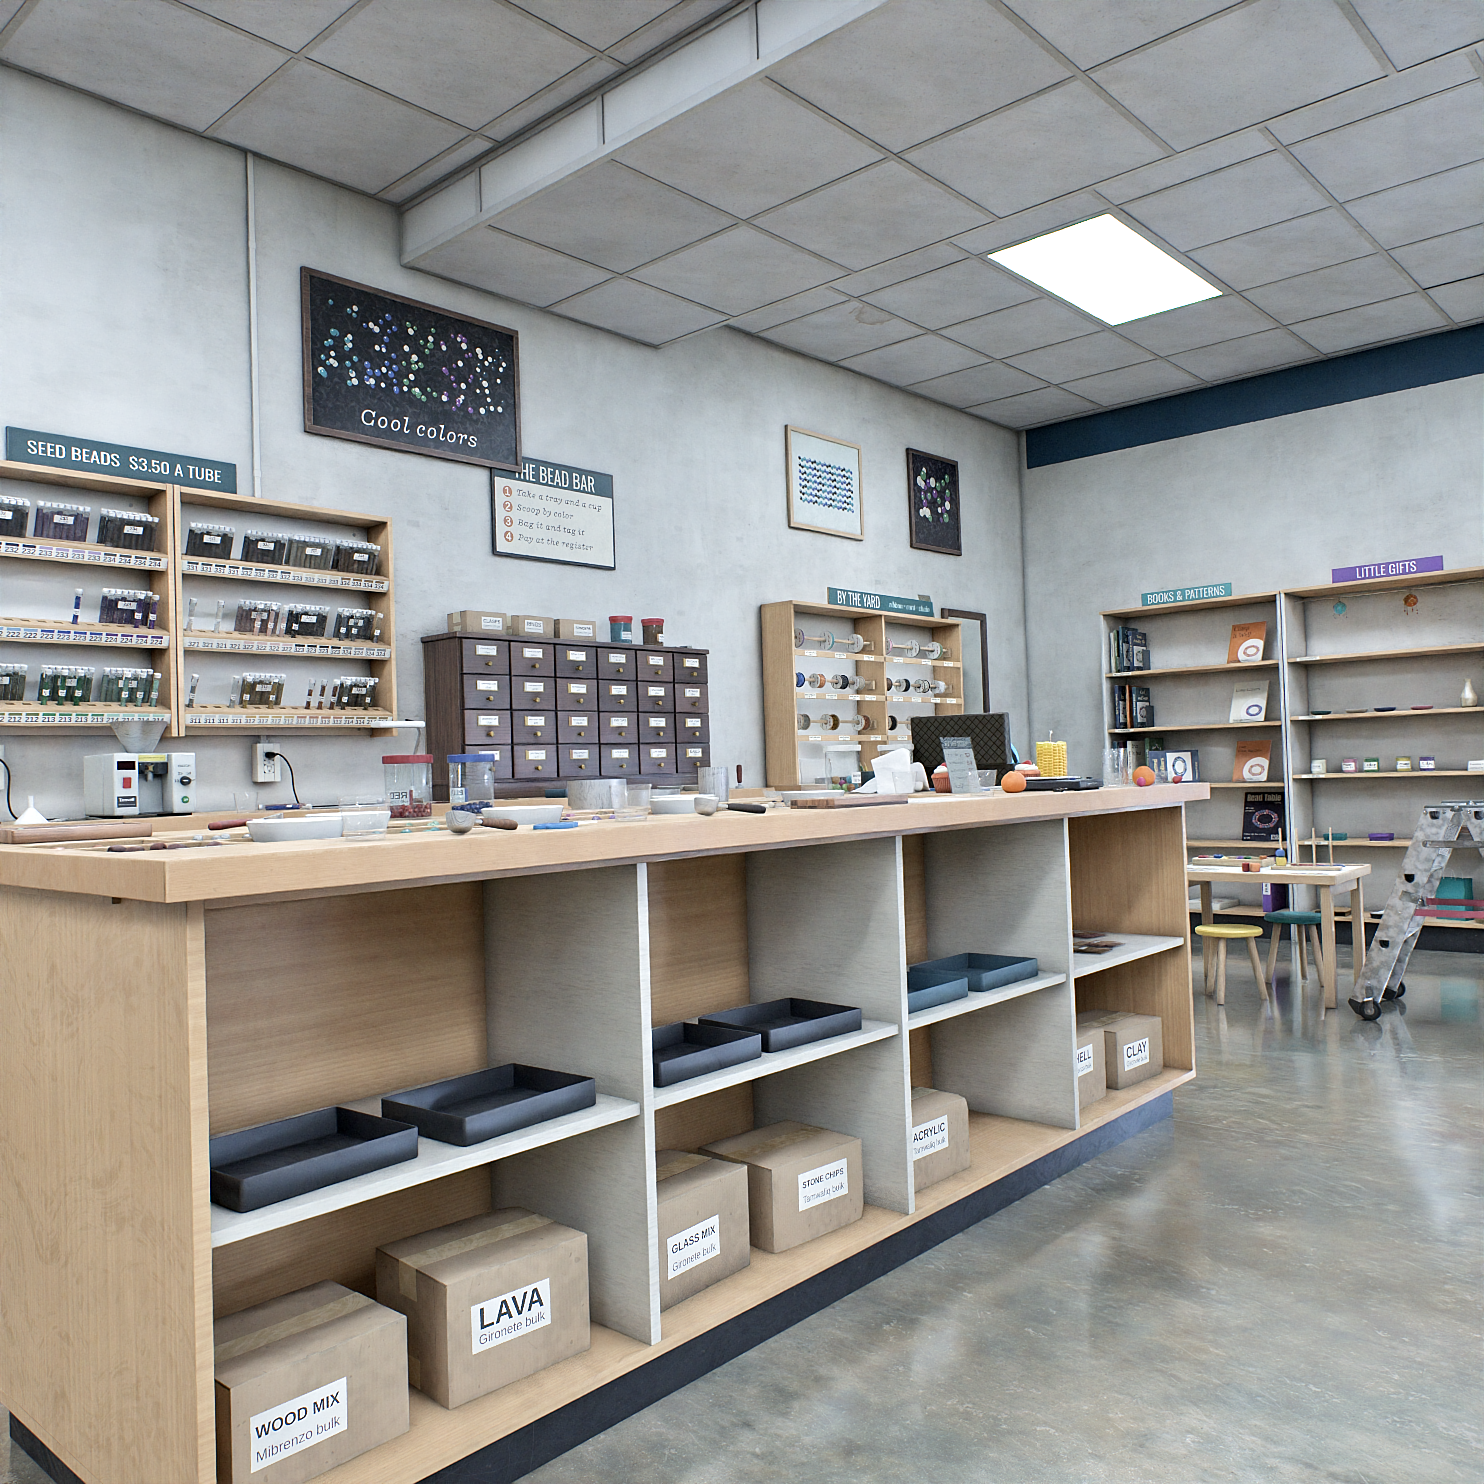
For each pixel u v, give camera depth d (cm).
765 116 350.5
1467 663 605.0
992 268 515.1
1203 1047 409.7
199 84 362.0
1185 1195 272.3
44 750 349.4
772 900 256.1
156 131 380.1
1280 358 645.8
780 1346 207.3
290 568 390.9
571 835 168.9
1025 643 768.3
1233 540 682.6
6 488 343.5
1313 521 654.2
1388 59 331.3
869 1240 223.8
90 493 359.9
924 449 692.3
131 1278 145.4
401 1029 198.3
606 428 514.0
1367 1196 268.1
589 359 508.6
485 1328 170.8
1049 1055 287.7
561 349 497.6
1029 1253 243.1
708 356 562.5
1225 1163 292.8
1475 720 602.8
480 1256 176.4
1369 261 521.6
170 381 380.1
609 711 480.3
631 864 185.8
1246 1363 196.4
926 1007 248.2
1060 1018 285.8
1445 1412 180.0
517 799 424.1
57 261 357.3
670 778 505.1
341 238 425.9
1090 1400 186.6
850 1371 198.0
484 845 158.2
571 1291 181.2
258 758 391.5
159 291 378.8
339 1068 190.0
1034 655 765.3
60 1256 160.8
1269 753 656.5
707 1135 249.3
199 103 372.0
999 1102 296.7
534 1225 187.7
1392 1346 200.4
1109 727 703.7
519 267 448.1
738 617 570.4
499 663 439.9
